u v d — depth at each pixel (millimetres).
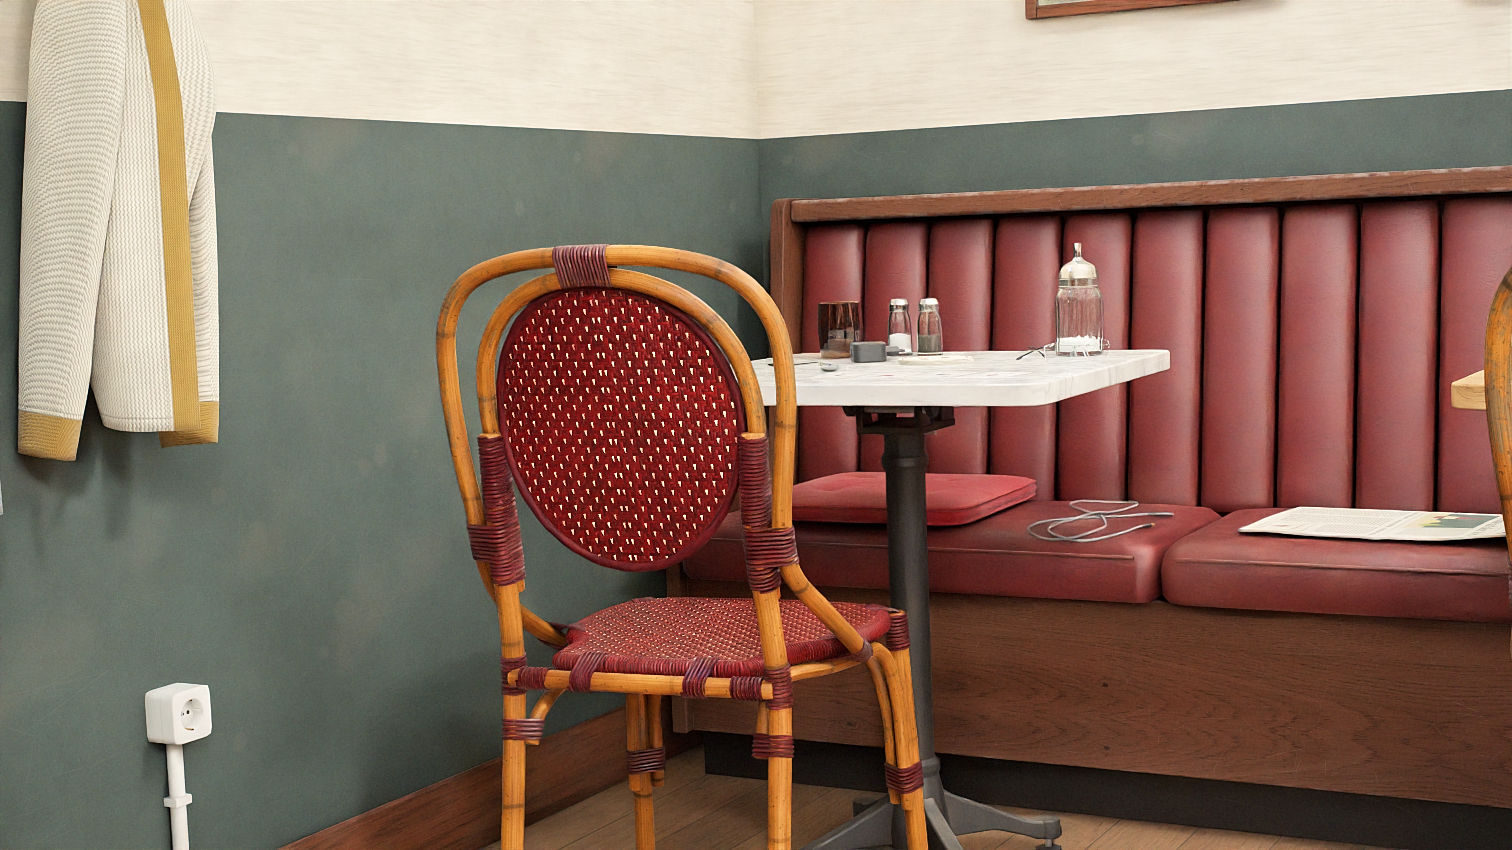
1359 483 3307
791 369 2124
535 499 2281
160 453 2556
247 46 2687
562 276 2153
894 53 3780
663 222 3624
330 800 2848
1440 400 3255
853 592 3303
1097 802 3191
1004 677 3191
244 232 2685
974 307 3633
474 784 3124
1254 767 3013
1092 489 3511
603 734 3445
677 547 2233
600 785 3438
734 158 3850
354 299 2882
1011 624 3176
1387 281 3288
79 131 2297
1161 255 3469
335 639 2853
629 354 2172
